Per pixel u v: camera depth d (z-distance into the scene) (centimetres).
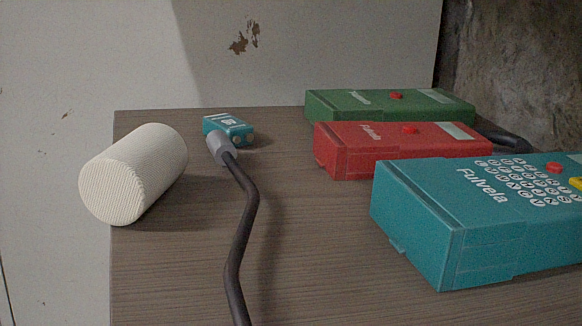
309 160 46.9
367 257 33.3
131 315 26.7
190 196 39.3
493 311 28.7
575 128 49.7
